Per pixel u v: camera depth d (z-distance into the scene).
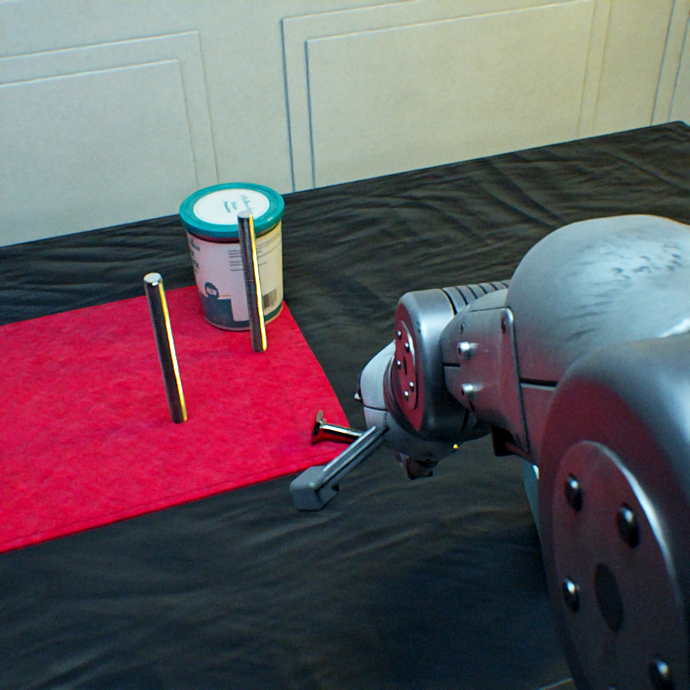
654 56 1.338
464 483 0.756
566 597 0.171
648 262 0.196
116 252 1.098
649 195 1.164
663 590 0.130
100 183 1.157
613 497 0.145
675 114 1.404
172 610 0.662
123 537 0.722
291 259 1.068
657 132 1.325
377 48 1.177
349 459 0.475
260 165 1.226
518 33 1.233
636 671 0.144
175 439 0.809
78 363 0.909
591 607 0.161
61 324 0.968
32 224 1.158
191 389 0.867
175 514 0.740
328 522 0.727
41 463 0.791
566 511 0.168
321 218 1.149
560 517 0.172
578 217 1.124
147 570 0.694
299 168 1.244
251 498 0.752
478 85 1.259
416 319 0.355
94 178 1.151
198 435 0.813
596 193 1.175
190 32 1.091
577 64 1.293
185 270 1.057
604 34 1.284
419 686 0.604
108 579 0.688
